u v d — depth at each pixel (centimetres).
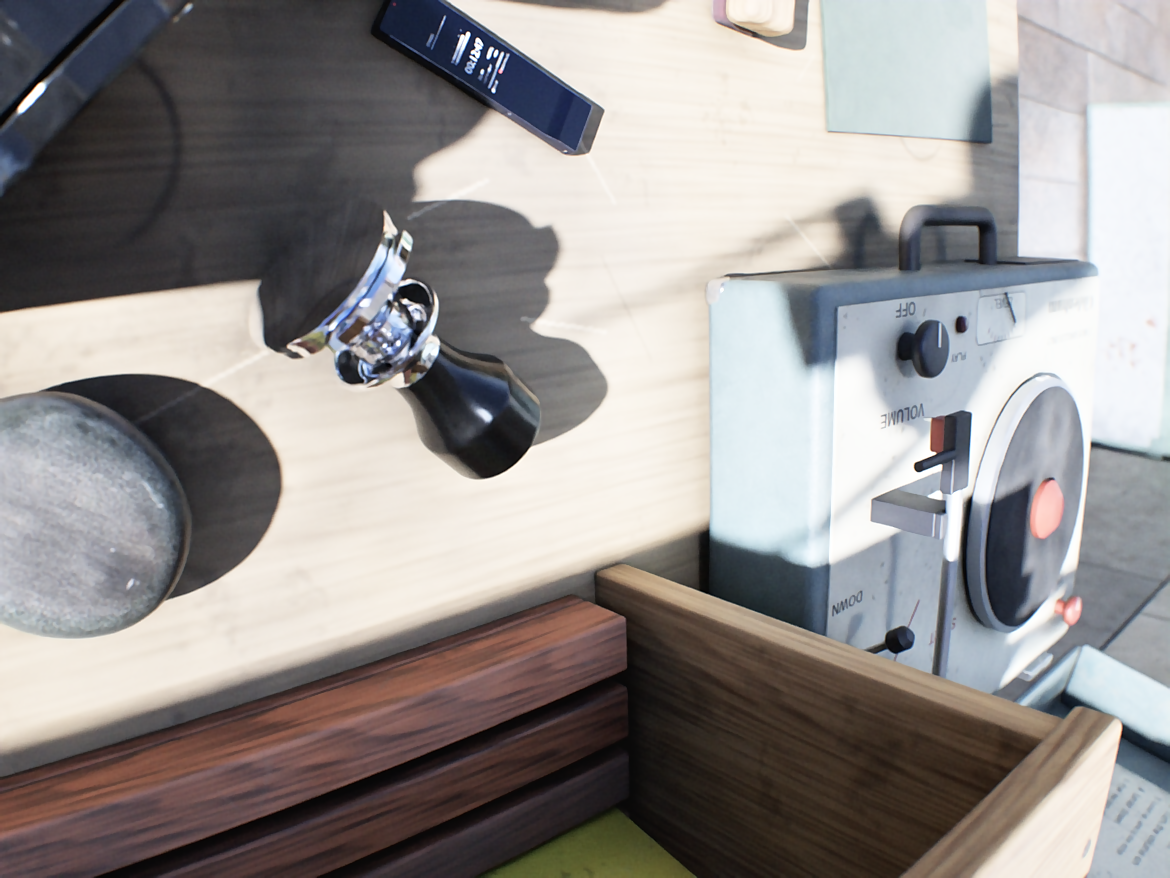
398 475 35.7
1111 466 251.7
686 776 40.6
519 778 37.1
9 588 24.2
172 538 27.4
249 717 31.6
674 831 41.9
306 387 32.7
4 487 23.7
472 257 36.4
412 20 32.2
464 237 36.0
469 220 36.0
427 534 37.0
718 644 37.6
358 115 32.2
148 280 28.4
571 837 39.9
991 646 56.6
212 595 31.4
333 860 31.8
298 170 31.1
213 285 29.8
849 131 50.7
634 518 44.5
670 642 39.9
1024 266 53.4
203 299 29.7
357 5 31.4
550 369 39.8
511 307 38.0
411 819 33.8
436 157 34.6
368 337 29.1
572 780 39.2
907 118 54.5
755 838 37.7
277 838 30.1
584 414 41.4
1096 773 25.4
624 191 41.0
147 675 30.1
